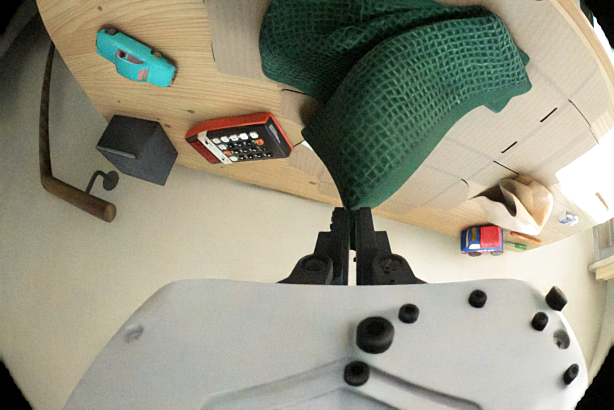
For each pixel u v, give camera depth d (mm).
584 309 487
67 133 532
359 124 133
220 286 50
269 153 332
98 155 519
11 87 598
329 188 441
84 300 391
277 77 218
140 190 502
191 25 182
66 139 524
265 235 501
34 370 245
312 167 386
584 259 576
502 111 179
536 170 226
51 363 291
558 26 73
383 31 141
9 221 394
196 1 156
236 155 353
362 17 148
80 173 495
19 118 530
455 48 127
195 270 459
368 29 142
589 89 91
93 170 503
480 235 415
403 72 135
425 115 141
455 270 513
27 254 383
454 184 323
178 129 370
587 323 459
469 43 119
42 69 642
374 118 132
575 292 515
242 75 235
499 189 299
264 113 287
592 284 535
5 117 522
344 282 91
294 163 388
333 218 107
